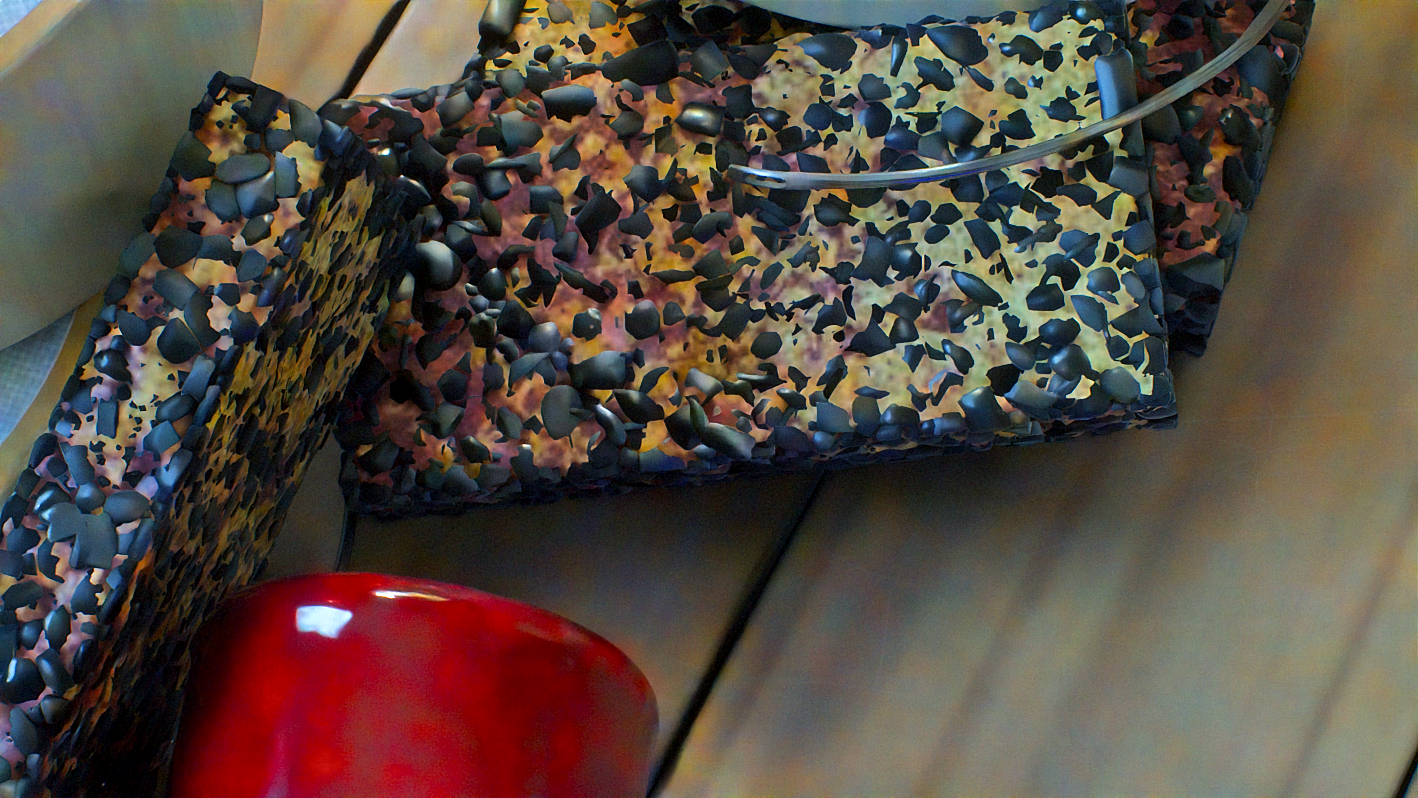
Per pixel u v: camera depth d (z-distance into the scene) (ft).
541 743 1.122
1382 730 1.281
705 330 1.268
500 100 1.293
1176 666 1.296
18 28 1.061
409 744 1.103
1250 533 1.319
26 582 1.109
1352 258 1.371
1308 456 1.332
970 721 1.289
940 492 1.331
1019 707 1.291
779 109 1.278
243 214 1.121
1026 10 1.299
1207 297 1.303
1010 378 1.243
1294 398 1.344
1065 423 1.252
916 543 1.322
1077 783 1.276
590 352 1.275
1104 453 1.336
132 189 1.165
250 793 1.107
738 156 1.275
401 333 1.289
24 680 1.104
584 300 1.278
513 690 1.122
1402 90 1.405
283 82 1.426
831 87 1.276
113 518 1.110
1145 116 1.332
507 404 1.279
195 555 1.175
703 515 1.328
